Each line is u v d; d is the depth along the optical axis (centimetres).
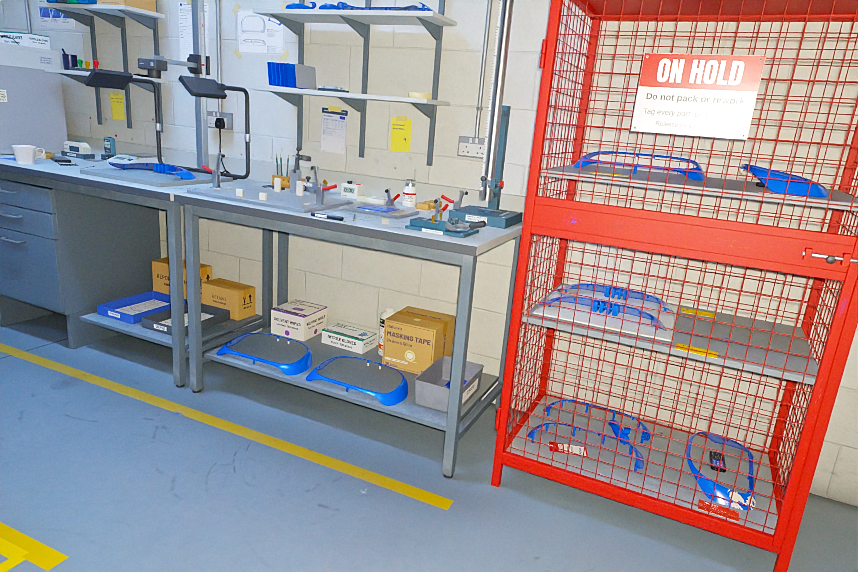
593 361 262.7
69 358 298.6
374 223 221.3
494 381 269.3
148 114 341.4
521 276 198.1
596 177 186.9
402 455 237.7
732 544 203.1
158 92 330.2
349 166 293.5
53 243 290.8
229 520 193.5
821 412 171.8
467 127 263.9
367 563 180.0
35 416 244.8
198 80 266.1
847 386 224.2
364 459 232.9
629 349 254.9
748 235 167.9
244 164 314.8
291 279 323.9
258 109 308.9
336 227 217.8
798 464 175.0
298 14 259.0
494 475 221.8
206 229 342.0
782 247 165.1
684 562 192.4
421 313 281.8
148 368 294.6
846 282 160.4
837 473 232.0
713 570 190.2
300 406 269.6
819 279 216.1
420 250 209.5
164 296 334.5
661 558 193.2
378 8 260.9
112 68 345.2
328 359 277.5
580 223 186.6
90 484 205.8
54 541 179.4
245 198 242.6
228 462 224.0
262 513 197.9
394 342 270.7
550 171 192.5
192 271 257.6
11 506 192.7
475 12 251.8
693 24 219.9
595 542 197.7
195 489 207.3
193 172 306.6
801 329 219.3
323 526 194.1
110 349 312.6
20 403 253.8
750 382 234.4
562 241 251.9
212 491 206.9
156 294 336.8
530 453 211.8
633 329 202.6
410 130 275.6
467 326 208.9
